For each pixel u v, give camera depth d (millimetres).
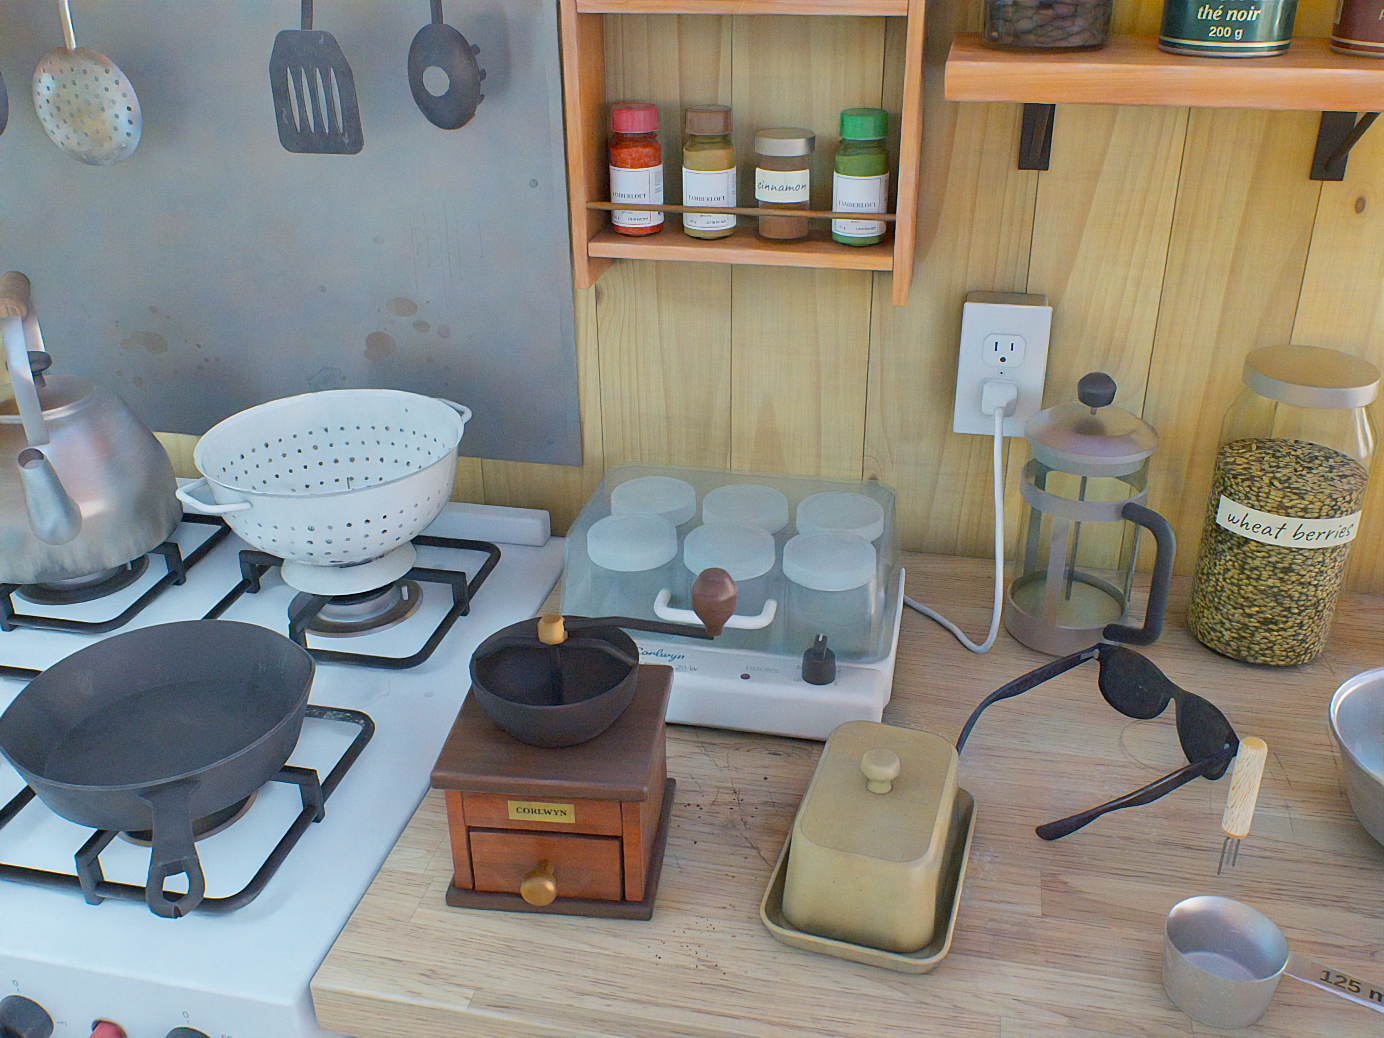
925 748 831
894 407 1153
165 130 1182
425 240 1176
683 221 1075
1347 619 1094
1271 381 946
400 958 768
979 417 1088
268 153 1171
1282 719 969
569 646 780
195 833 883
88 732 914
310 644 1102
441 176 1145
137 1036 801
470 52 1030
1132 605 1119
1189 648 1057
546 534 1254
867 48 1023
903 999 736
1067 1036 711
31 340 1185
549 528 1262
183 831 750
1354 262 1016
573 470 1253
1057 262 1066
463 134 1124
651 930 786
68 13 1087
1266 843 847
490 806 771
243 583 1164
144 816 813
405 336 1224
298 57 1053
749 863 838
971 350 1064
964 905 801
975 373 1072
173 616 1146
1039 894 809
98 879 822
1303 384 932
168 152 1192
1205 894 807
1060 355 1100
